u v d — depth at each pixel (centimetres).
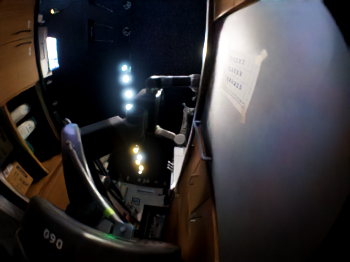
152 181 586.3
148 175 549.8
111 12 179.8
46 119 68.6
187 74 264.3
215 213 28.4
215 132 41.1
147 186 633.2
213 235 22.2
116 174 592.7
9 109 45.2
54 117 65.8
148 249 12.6
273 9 6.5
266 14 8.9
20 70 28.2
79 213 18.9
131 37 221.6
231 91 29.7
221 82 36.8
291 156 8.8
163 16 187.3
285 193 7.8
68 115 380.1
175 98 304.5
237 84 26.1
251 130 20.1
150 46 233.0
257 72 17.2
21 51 23.6
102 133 55.1
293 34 5.4
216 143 39.0
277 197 9.1
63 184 70.4
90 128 53.1
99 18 186.9
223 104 35.4
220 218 23.6
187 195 69.3
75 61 256.1
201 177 48.6
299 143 7.7
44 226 7.0
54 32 188.2
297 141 8.1
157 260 11.2
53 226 8.0
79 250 6.8
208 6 32.0
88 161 55.7
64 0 124.2
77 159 30.0
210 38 41.5
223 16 27.7
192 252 29.9
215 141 40.2
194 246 31.1
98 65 264.9
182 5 166.1
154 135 104.7
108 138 59.2
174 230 88.9
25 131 44.1
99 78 287.2
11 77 22.7
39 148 77.1
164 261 11.7
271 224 7.4
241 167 21.7
